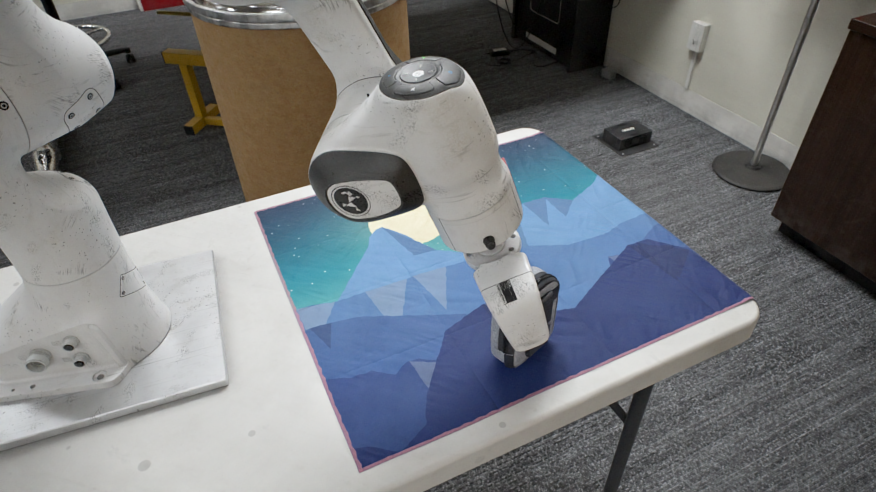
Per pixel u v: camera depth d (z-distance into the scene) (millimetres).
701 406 1539
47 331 681
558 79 3089
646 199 2249
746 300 814
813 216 1885
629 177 2367
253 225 983
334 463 647
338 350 769
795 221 1950
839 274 1904
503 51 3330
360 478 633
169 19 3989
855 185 1731
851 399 1542
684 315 799
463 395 710
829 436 1462
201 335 778
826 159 1788
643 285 846
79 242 642
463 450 655
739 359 1653
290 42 1337
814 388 1572
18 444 671
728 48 2472
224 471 643
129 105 2997
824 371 1613
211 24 1365
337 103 588
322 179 523
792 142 2333
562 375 728
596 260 890
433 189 520
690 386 1588
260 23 1306
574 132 2657
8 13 493
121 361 724
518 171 1084
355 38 548
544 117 2774
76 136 2761
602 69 3079
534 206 1000
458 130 479
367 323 804
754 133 2476
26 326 679
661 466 1414
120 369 726
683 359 758
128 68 3364
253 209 1018
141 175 2483
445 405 699
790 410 1522
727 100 2555
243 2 441
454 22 3788
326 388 723
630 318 798
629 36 2980
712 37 2528
